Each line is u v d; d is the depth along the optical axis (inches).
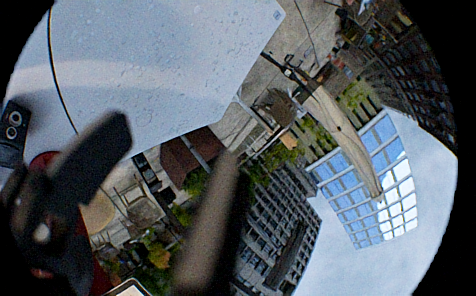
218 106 28.26
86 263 4.10
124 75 9.10
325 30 72.81
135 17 5.15
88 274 3.57
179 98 18.04
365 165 34.97
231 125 139.41
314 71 189.13
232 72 21.00
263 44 18.47
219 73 19.15
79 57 4.08
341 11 41.54
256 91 108.22
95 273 4.92
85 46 3.87
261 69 80.75
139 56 8.70
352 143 36.54
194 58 13.58
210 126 105.65
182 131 26.36
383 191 31.27
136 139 17.78
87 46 4.02
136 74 10.08
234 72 21.35
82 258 4.05
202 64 15.30
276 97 115.83
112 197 72.67
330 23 63.45
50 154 5.71
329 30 75.83
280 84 133.20
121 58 7.46
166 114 18.82
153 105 15.42
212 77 18.96
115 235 147.81
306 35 68.52
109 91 9.01
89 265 4.29
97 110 9.23
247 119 161.91
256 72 80.44
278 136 56.20
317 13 45.82
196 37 10.97
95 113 9.23
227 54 16.31
